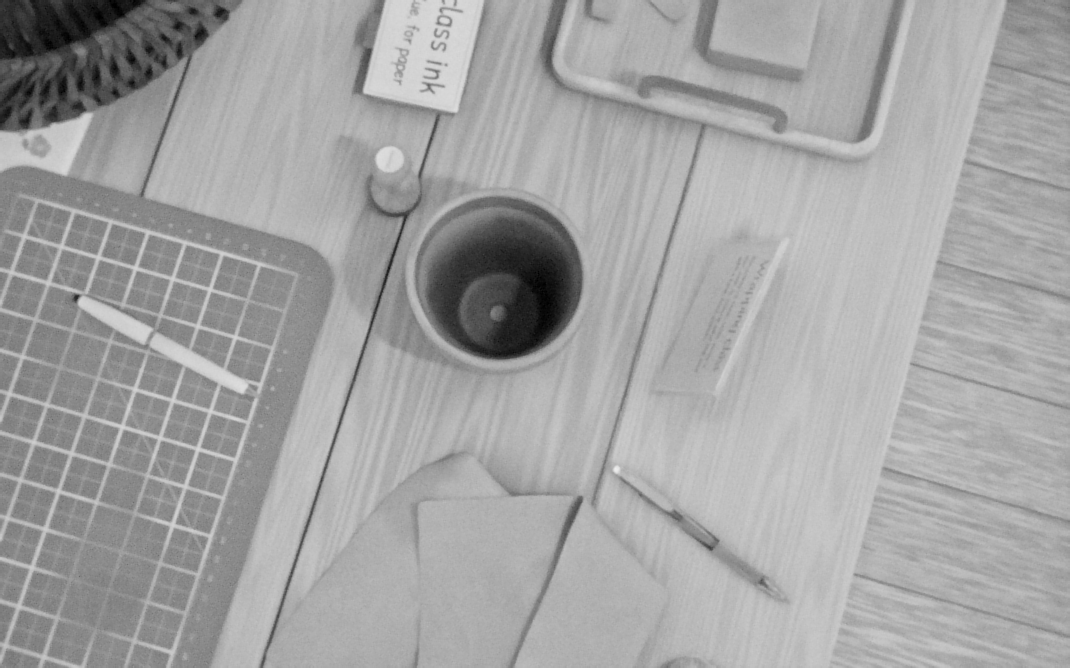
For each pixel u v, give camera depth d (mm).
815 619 1529
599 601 1514
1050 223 2358
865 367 1567
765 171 1599
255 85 1615
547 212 1493
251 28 1625
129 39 1530
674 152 1603
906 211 1592
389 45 1603
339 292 1581
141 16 1508
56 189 1596
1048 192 2365
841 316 1575
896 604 2272
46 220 1591
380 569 1537
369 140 1606
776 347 1571
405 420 1561
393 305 1579
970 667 2258
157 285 1580
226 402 1562
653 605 1511
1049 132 2380
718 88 1606
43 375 1567
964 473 2301
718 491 1549
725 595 1533
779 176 1598
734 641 1526
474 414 1562
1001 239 2354
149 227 1590
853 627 2267
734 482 1550
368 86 1596
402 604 1532
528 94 1613
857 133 1598
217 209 1595
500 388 1566
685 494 1548
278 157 1603
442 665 1516
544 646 1508
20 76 1496
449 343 1473
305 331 1572
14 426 1559
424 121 1608
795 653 1524
